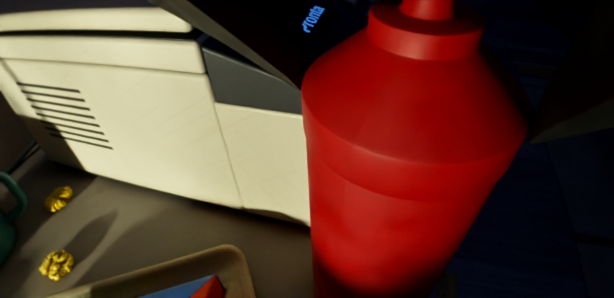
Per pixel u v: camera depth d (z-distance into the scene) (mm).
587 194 1179
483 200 107
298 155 214
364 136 89
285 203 259
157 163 277
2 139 351
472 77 86
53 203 306
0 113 343
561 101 73
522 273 985
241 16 90
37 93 262
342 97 96
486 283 976
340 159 98
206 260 247
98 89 231
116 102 235
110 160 301
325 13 240
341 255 138
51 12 195
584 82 63
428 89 86
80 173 350
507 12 2577
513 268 1001
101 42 197
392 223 106
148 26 179
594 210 1120
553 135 79
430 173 86
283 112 193
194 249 273
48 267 255
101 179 341
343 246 132
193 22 89
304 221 269
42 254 274
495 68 92
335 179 108
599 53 59
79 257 271
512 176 1286
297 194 245
